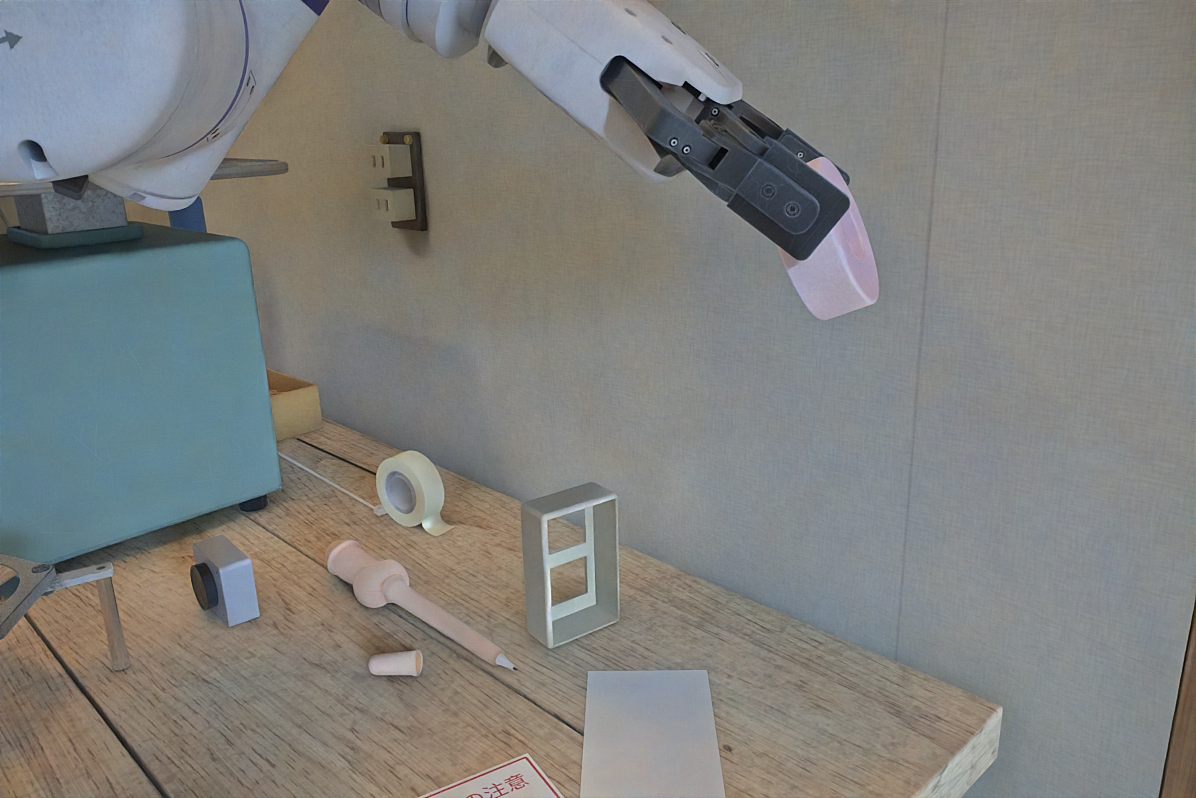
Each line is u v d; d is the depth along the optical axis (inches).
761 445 22.89
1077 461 17.51
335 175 34.44
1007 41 16.68
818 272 15.59
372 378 35.95
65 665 21.92
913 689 19.89
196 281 26.65
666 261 23.73
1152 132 15.40
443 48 16.66
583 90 14.92
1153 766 17.81
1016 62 16.66
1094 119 15.97
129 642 22.54
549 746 18.47
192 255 26.43
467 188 28.93
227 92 14.01
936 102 17.85
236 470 28.63
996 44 16.83
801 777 17.43
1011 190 17.23
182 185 17.02
